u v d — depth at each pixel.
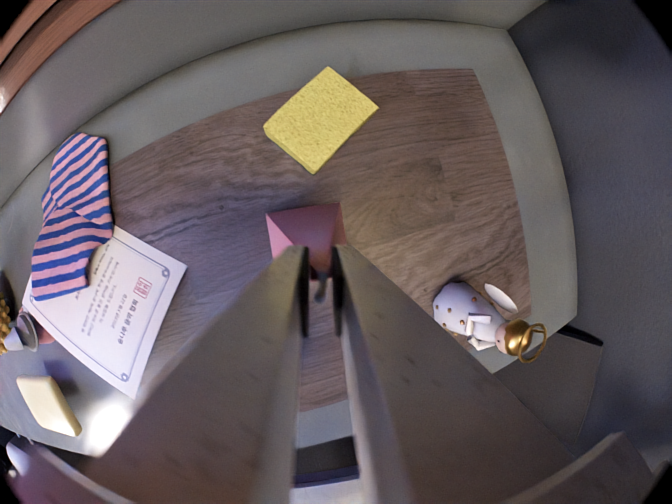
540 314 0.287
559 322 0.295
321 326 0.253
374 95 0.233
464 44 0.235
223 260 0.236
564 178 0.270
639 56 0.064
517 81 0.248
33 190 0.192
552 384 0.344
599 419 0.230
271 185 0.233
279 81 0.222
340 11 0.198
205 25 0.161
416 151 0.244
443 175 0.249
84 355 0.176
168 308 0.234
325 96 0.205
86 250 0.189
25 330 0.145
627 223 0.183
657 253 0.138
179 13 0.131
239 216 0.233
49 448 0.298
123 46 0.131
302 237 0.146
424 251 0.256
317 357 0.256
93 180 0.201
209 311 0.239
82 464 0.396
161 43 0.157
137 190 0.217
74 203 0.195
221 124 0.221
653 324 0.146
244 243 0.236
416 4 0.195
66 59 0.094
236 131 0.223
